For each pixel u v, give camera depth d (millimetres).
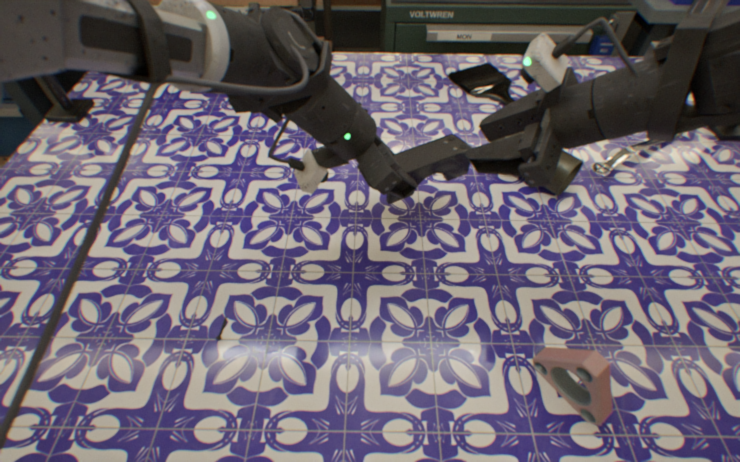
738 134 682
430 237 546
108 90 772
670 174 633
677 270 515
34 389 411
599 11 933
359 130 396
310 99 347
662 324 466
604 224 564
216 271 507
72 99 730
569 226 561
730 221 570
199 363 431
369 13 1833
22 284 492
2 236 539
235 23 259
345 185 609
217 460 372
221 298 482
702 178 628
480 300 484
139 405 402
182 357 435
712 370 431
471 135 692
